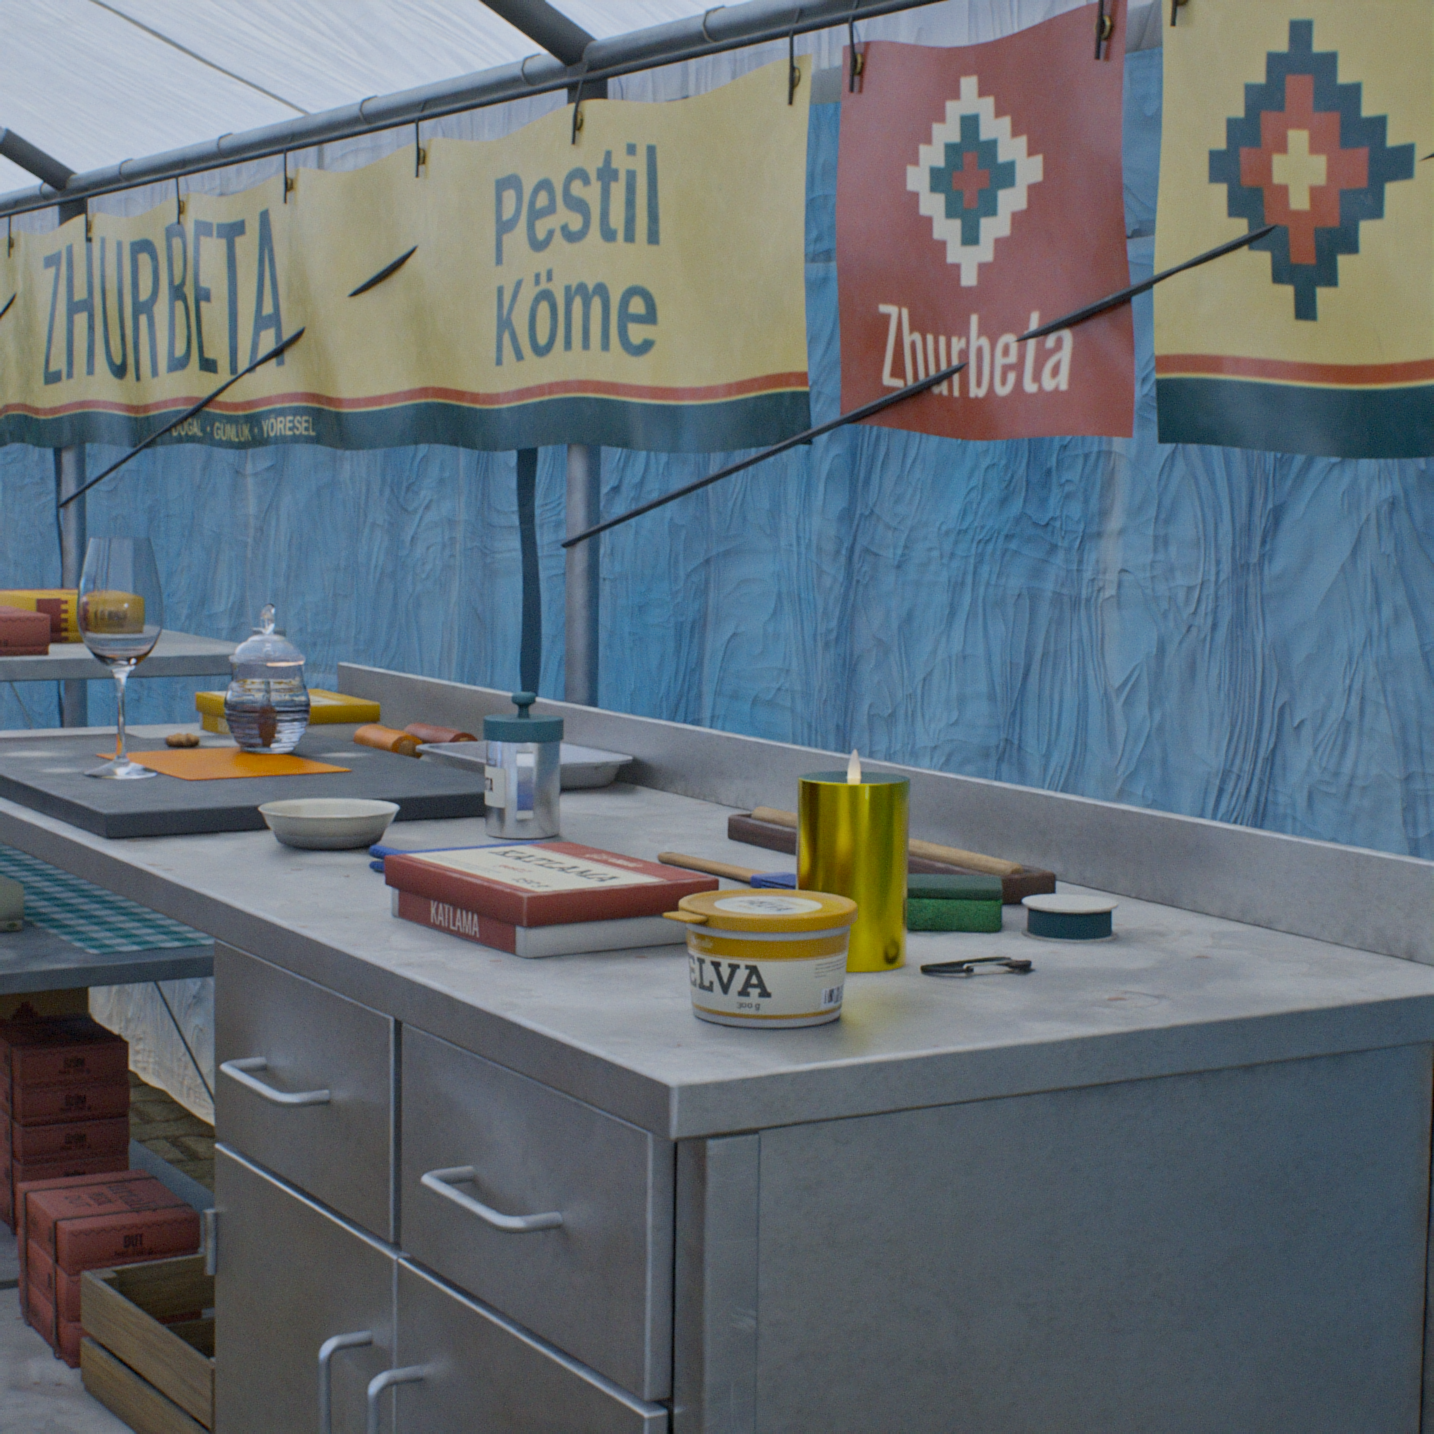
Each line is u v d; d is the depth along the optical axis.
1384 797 2.315
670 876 1.924
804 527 3.067
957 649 2.817
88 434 4.874
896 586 2.876
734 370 3.002
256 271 4.183
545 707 2.991
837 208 2.790
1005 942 1.937
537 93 3.338
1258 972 1.837
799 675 3.098
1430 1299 1.829
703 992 1.648
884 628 2.897
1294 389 2.239
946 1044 1.597
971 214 2.597
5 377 5.309
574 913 1.859
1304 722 2.373
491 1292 1.727
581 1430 1.628
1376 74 2.127
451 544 3.879
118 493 5.084
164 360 4.549
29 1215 3.129
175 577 4.802
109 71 4.237
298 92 3.978
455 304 3.558
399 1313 1.852
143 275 4.611
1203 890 2.067
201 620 4.711
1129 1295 1.700
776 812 2.405
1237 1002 1.734
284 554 4.395
